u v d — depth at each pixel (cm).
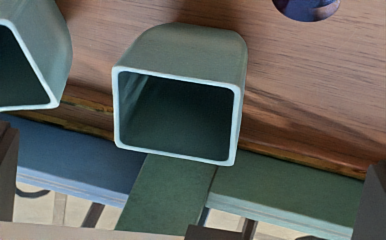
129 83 67.4
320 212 73.0
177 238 12.6
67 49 70.5
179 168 74.3
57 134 79.8
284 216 73.1
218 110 71.7
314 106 73.8
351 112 73.3
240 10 68.6
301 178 75.5
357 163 76.4
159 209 70.9
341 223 72.5
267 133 77.3
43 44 66.7
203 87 72.9
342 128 74.8
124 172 77.6
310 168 76.4
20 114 80.0
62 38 70.0
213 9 69.1
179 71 63.2
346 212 73.4
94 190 76.5
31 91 69.9
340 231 72.8
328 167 75.9
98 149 79.1
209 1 68.6
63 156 78.0
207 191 73.0
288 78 72.3
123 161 78.5
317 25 67.9
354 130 74.7
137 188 72.1
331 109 73.6
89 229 12.6
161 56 64.6
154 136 69.7
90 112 78.8
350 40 68.2
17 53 73.7
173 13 70.3
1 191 17.8
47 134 79.6
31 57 64.8
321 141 76.5
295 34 69.0
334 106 73.3
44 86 66.6
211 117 71.3
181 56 64.7
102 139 80.0
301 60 70.7
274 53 70.8
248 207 73.4
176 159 75.0
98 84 77.8
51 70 67.3
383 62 69.0
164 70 63.2
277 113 75.3
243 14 68.8
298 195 74.0
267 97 74.3
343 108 73.2
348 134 75.2
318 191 74.7
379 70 69.6
